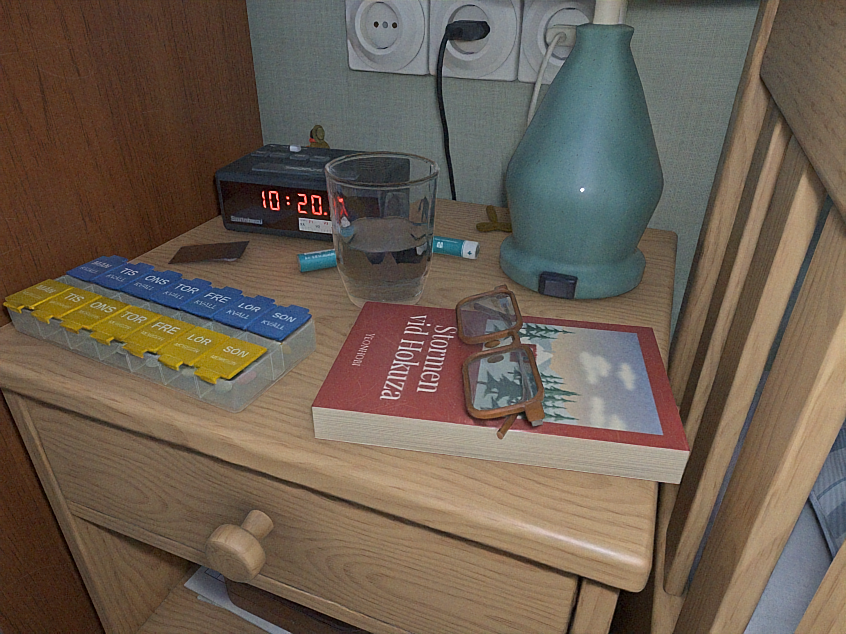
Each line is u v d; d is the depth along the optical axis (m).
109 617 0.517
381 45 0.575
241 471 0.341
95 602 0.511
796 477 0.202
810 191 0.258
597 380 0.316
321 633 0.518
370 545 0.329
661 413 0.293
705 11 0.484
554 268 0.432
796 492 0.205
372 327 0.360
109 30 0.466
